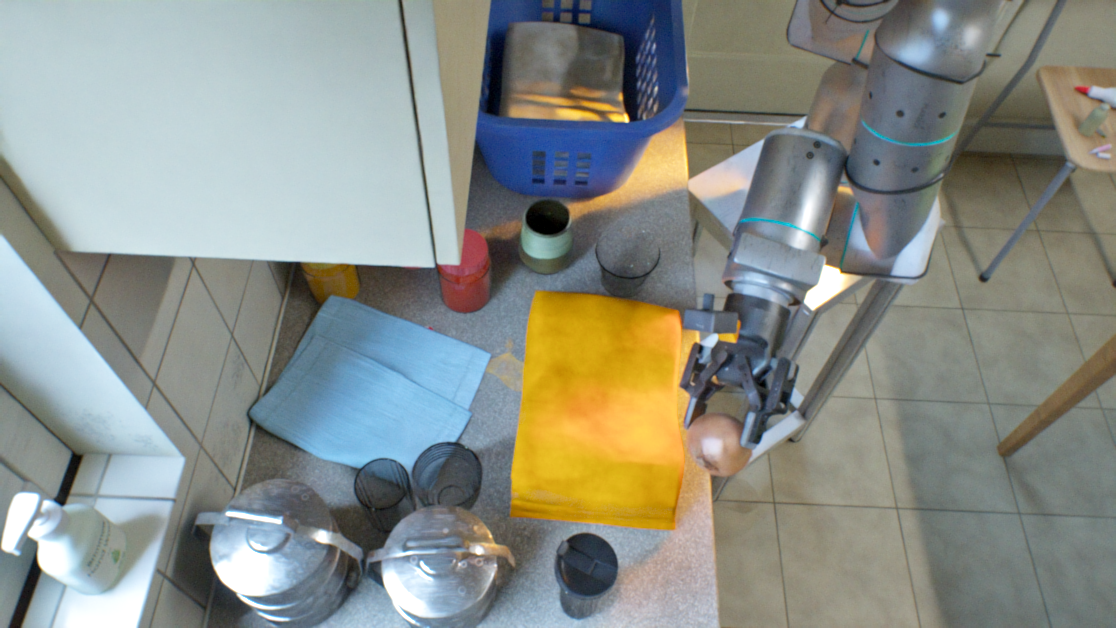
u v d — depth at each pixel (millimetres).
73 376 779
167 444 901
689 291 1284
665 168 1422
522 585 1037
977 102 2582
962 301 2401
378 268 1293
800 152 954
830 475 2101
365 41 485
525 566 1050
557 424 1072
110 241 655
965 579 1967
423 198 598
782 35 2539
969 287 2429
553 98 1410
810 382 2244
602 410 1106
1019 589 1957
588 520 1074
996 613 1926
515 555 1057
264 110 533
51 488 888
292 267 1284
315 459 1120
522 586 1036
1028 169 2690
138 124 548
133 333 804
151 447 910
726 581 1951
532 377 1126
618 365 1138
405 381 1176
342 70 504
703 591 1038
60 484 905
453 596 915
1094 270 2474
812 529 2024
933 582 1961
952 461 2130
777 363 930
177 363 904
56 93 528
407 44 499
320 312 1232
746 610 1916
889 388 2240
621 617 1019
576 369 1129
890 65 825
